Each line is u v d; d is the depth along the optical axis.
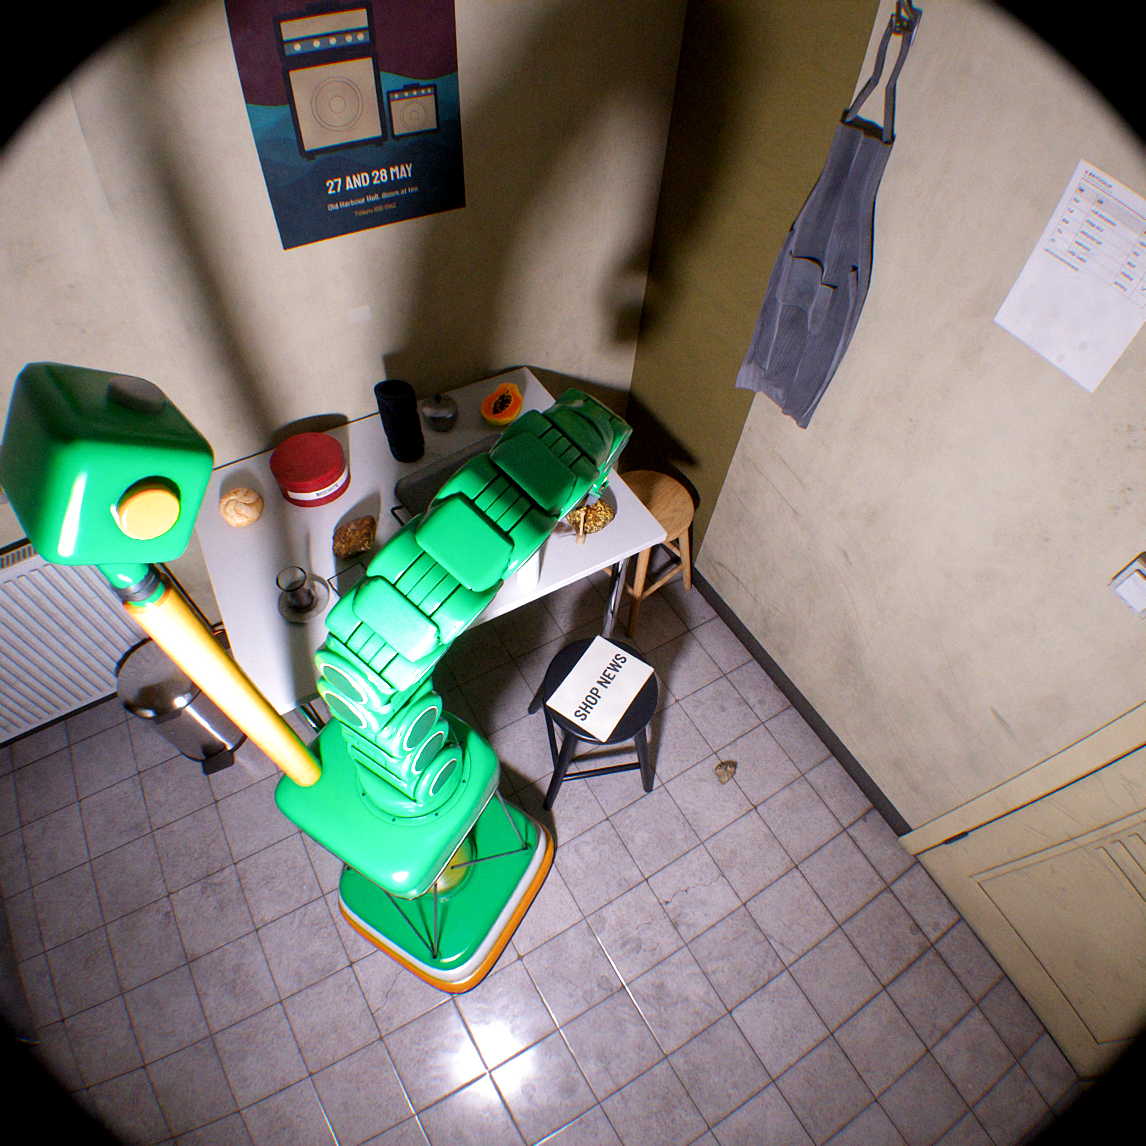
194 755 1.793
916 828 1.725
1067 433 0.982
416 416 1.493
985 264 0.984
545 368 1.886
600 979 1.584
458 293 1.544
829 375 1.358
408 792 0.927
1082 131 0.747
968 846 1.575
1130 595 0.948
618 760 1.927
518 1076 1.445
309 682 1.224
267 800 1.793
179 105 0.945
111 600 1.529
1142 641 0.990
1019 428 1.055
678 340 1.816
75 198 0.957
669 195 1.586
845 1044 1.509
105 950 1.517
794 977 1.603
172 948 1.543
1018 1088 1.426
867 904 1.717
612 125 1.400
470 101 1.205
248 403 1.463
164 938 1.554
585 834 1.797
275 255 1.242
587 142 1.404
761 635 2.062
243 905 1.624
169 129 0.965
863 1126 1.394
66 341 1.129
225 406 1.435
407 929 1.404
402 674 0.611
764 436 1.666
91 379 0.459
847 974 1.609
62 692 1.653
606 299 1.805
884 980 1.601
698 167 1.455
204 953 1.545
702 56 1.284
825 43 1.032
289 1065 1.416
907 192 1.046
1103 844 1.193
